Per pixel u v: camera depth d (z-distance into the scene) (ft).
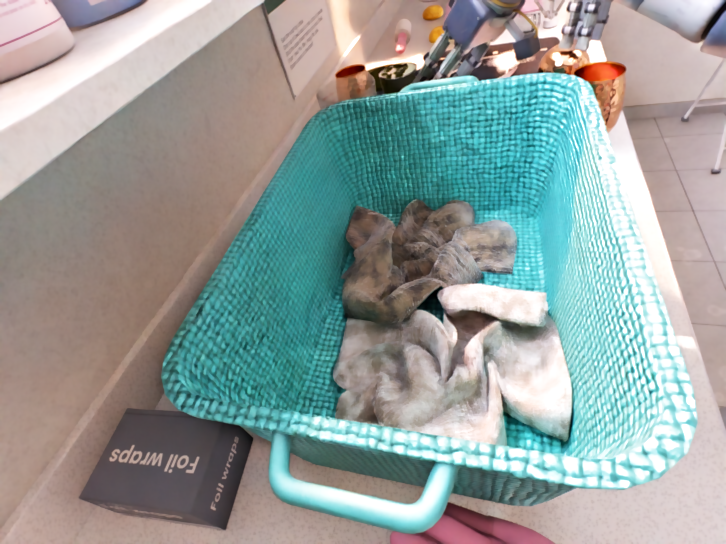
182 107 1.890
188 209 1.957
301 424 0.828
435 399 1.335
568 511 1.144
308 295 1.703
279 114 2.695
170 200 1.849
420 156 1.977
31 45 0.814
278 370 1.472
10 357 1.269
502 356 1.419
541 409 1.214
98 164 1.513
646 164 6.306
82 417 1.482
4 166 0.565
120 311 1.631
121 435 1.415
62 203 1.397
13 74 0.814
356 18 3.940
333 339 1.750
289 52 2.739
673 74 6.538
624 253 0.927
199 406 0.920
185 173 1.927
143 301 1.734
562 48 2.310
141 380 1.674
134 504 1.230
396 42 4.144
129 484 1.279
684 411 0.674
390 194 2.172
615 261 0.975
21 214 1.279
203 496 1.230
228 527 1.339
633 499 1.127
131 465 1.324
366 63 4.077
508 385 1.307
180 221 1.912
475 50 1.966
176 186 1.878
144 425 1.421
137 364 1.651
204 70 2.015
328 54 3.329
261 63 2.473
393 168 2.062
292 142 2.761
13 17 0.781
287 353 1.532
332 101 3.355
